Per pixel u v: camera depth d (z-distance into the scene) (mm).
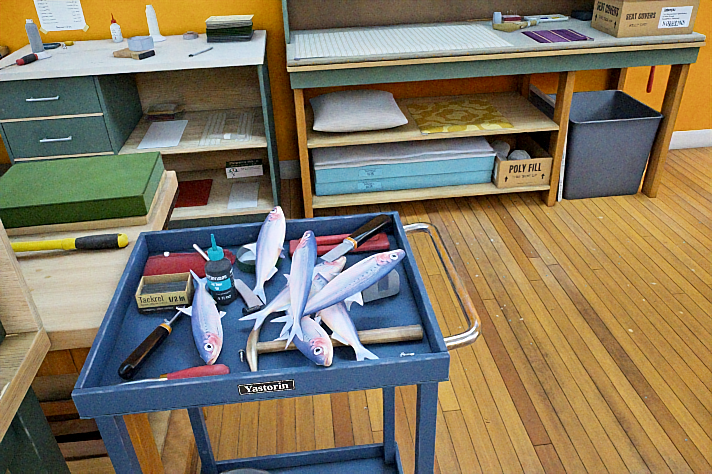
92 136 2586
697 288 2352
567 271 2490
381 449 1568
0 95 2452
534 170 2901
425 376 836
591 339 2111
